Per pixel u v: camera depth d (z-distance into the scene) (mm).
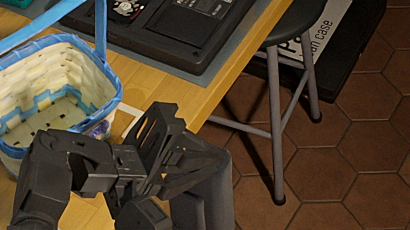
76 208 1225
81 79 1291
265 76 2367
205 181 1906
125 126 1299
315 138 2254
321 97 2310
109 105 1185
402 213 2099
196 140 1033
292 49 2363
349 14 2418
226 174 1899
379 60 2383
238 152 2253
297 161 2218
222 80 1333
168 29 1367
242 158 2241
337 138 2247
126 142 1025
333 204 2134
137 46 1363
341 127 2265
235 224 2131
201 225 2014
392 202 2119
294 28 1773
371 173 2177
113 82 1213
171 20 1377
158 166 1003
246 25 1390
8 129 1295
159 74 1351
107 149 966
